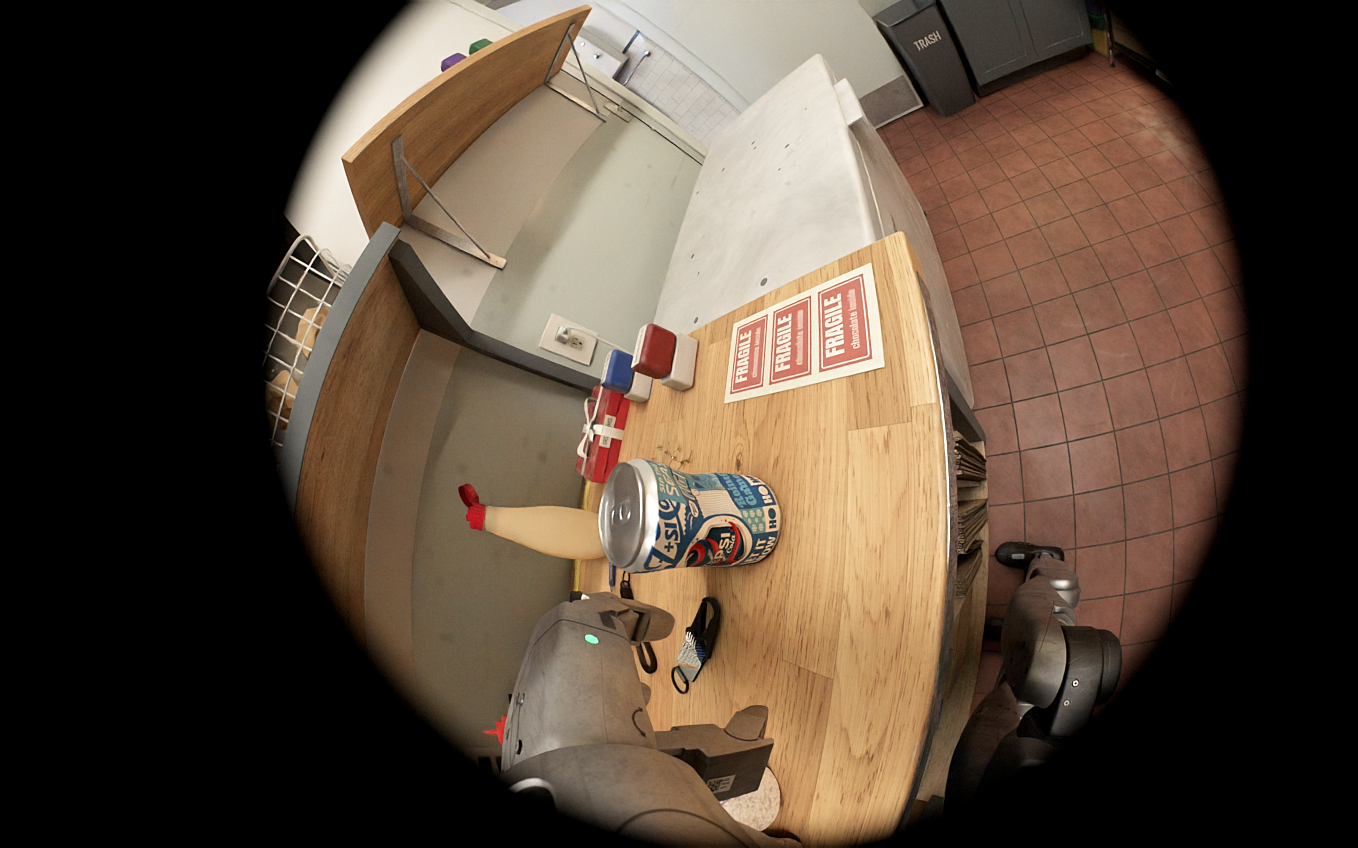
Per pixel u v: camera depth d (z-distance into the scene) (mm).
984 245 974
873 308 218
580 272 677
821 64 616
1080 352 637
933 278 674
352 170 158
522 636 361
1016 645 186
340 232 245
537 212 609
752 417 271
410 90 322
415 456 336
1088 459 540
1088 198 670
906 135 1451
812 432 221
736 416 286
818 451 211
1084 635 130
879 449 180
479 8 414
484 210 507
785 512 211
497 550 399
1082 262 675
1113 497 449
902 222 546
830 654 141
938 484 146
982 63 915
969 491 672
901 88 1342
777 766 111
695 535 155
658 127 982
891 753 82
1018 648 179
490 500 422
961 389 680
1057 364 686
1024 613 218
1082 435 574
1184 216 368
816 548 182
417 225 382
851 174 370
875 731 96
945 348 540
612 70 1343
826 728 113
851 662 130
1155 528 322
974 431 581
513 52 369
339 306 140
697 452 310
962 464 363
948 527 138
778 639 168
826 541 180
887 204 478
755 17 1094
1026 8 565
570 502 539
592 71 773
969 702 391
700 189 820
